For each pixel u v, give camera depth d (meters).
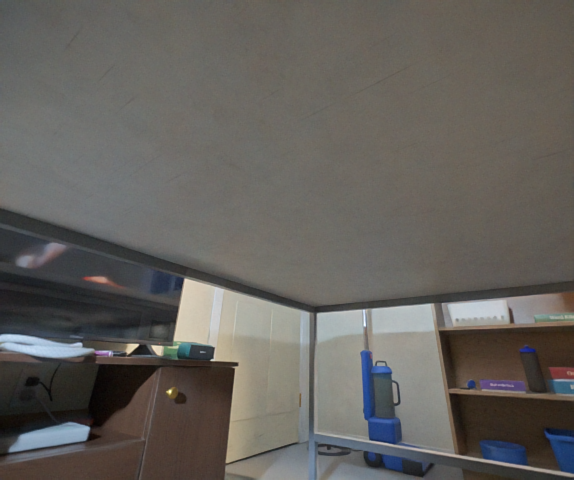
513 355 1.698
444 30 0.278
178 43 0.296
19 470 0.653
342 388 2.196
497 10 0.262
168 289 1.281
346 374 2.216
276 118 0.383
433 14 0.266
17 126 0.408
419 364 1.967
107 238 0.770
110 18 0.276
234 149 0.440
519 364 1.670
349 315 2.367
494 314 1.625
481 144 0.416
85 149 0.448
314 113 0.373
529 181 0.494
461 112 0.366
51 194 0.573
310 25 0.277
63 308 0.961
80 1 0.264
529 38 0.283
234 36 0.288
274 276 1.055
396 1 0.257
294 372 2.198
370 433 1.723
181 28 0.283
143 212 0.632
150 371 0.978
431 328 2.003
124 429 0.949
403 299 1.311
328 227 0.676
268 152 0.444
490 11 0.263
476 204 0.566
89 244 0.754
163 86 0.343
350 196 0.551
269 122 0.389
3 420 0.918
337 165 0.468
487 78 0.323
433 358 1.934
